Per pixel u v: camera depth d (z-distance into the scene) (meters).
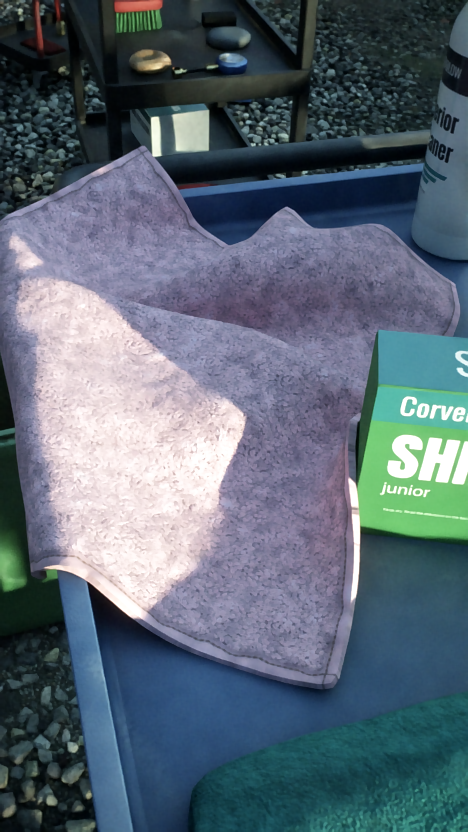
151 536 0.400
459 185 0.575
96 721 0.317
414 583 0.404
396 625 0.386
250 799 0.300
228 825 0.295
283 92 1.742
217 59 1.776
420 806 0.298
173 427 0.444
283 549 0.411
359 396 0.457
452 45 0.535
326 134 2.708
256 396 0.456
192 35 1.947
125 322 0.498
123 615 0.386
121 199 0.603
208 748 0.341
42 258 0.555
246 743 0.343
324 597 0.384
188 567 0.397
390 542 0.422
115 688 0.358
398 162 2.560
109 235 0.600
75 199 0.596
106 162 0.658
